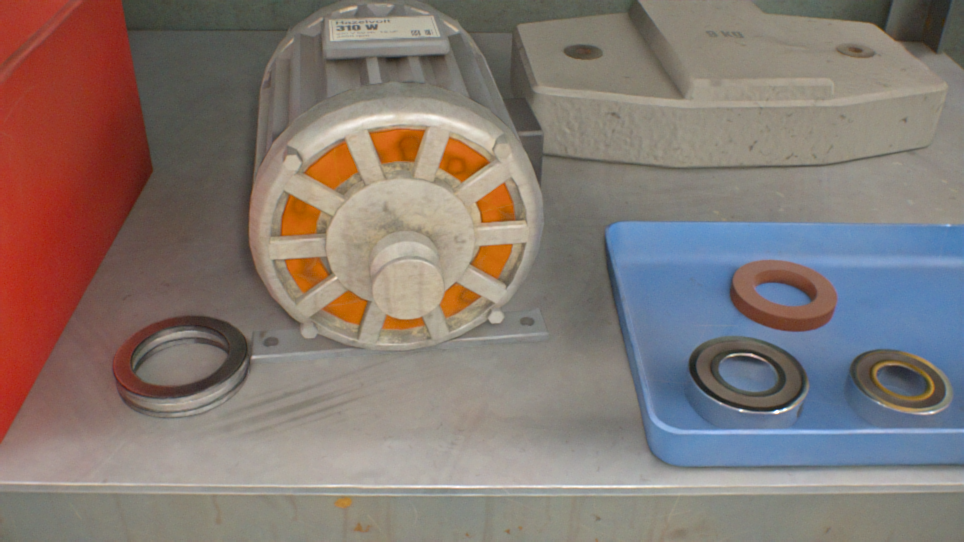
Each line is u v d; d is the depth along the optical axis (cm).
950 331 54.2
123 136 62.8
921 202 67.7
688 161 70.4
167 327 51.4
